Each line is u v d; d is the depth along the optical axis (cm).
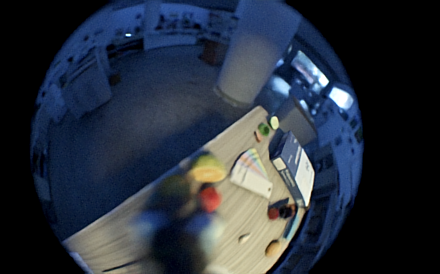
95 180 86.3
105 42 206.3
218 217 21.2
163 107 151.2
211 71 235.7
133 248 14.8
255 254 17.4
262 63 99.5
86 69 63.4
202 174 23.5
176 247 5.5
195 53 304.1
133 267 10.3
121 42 179.4
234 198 26.1
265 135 38.1
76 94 71.6
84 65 50.6
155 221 8.5
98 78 91.7
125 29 295.2
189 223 9.0
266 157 34.0
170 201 10.1
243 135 36.2
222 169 21.4
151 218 8.9
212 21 135.8
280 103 249.0
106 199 81.5
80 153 92.2
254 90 149.8
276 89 304.8
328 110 202.9
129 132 124.0
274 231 21.5
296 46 234.5
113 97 147.7
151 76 188.4
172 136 132.2
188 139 134.2
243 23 62.8
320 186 93.1
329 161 107.8
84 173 83.8
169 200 10.3
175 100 161.7
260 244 19.3
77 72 47.2
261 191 26.5
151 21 219.9
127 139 119.3
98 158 99.1
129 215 19.3
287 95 324.3
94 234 12.0
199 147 131.9
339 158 78.4
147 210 10.4
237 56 112.3
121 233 16.1
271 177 30.7
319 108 265.9
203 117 154.4
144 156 114.7
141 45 271.2
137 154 114.0
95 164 94.6
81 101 89.3
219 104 174.7
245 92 155.9
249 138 36.2
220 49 208.1
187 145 130.3
